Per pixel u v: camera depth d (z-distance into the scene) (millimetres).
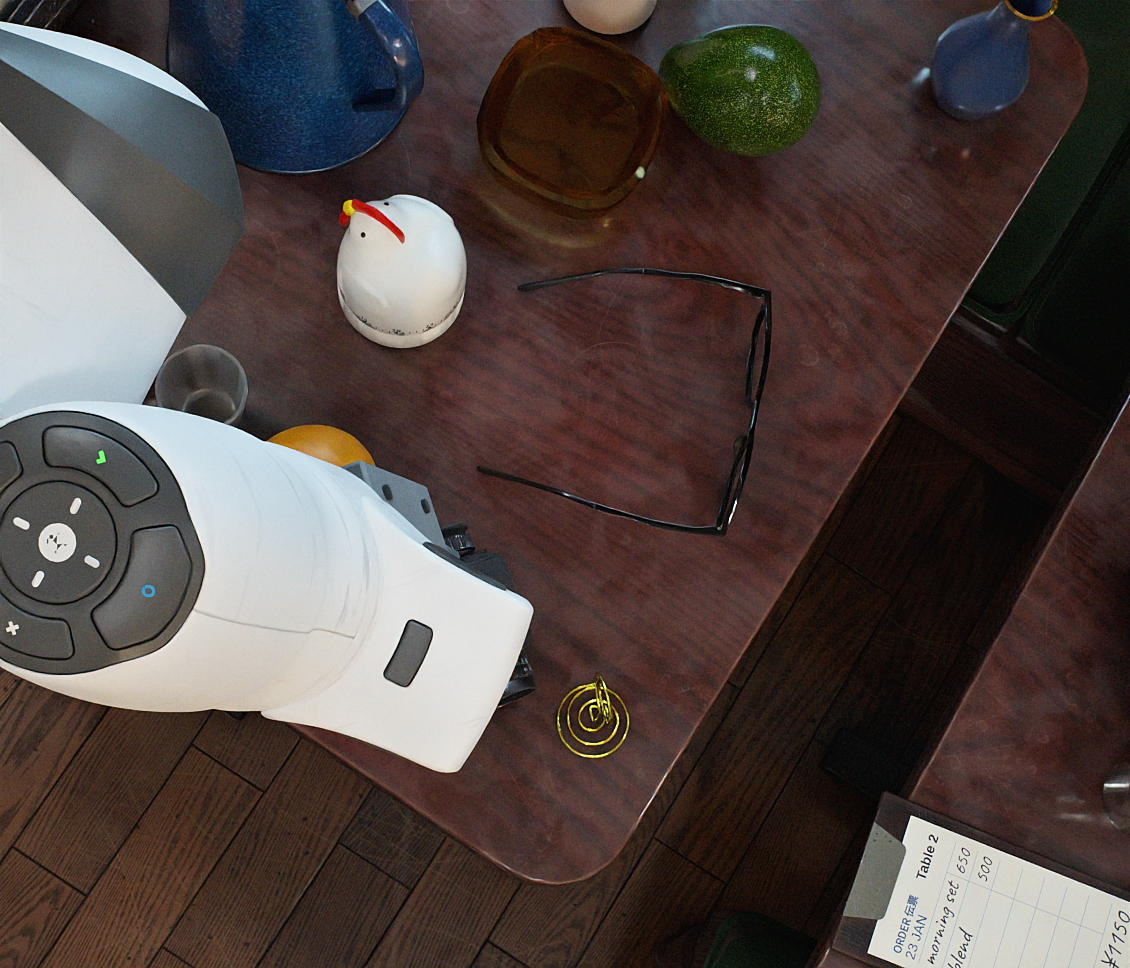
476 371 1027
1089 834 1000
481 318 1034
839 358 1050
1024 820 998
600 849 972
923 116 1091
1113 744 1013
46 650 486
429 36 1071
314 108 983
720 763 1635
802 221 1067
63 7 1031
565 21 1082
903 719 1661
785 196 1070
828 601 1679
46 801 1570
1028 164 1090
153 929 1554
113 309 549
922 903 978
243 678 538
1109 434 1056
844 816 1635
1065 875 990
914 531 1703
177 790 1583
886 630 1678
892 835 985
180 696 520
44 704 1589
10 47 538
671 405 1033
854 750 1609
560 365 1032
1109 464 1051
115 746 1586
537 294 1041
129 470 485
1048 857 995
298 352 1019
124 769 1583
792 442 1035
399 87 911
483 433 1019
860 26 1101
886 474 1713
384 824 1594
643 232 1056
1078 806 1003
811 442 1037
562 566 1006
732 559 1016
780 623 1671
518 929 1584
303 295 1027
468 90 1066
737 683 1653
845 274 1062
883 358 1053
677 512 1019
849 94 1089
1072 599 1030
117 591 484
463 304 1035
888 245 1069
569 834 973
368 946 1569
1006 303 1375
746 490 1026
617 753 985
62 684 492
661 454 1026
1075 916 984
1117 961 981
